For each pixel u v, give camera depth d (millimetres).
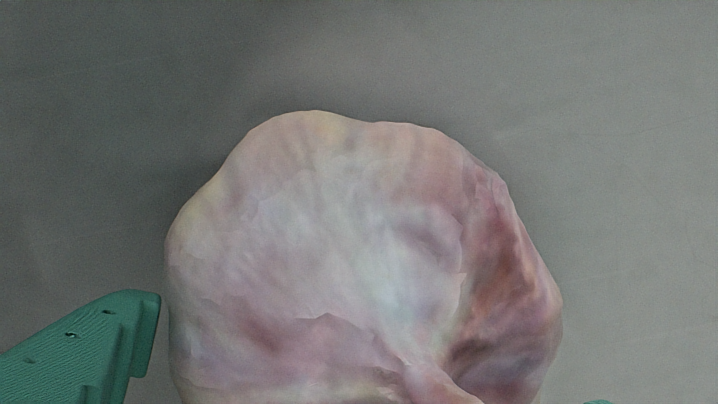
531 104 277
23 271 272
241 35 265
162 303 278
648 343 295
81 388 219
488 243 249
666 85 279
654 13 275
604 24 274
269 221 242
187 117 268
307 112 255
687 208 288
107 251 274
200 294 243
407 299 241
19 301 274
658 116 281
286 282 240
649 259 290
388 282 241
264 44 266
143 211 272
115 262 274
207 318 243
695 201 287
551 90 276
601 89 278
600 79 277
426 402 230
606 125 280
